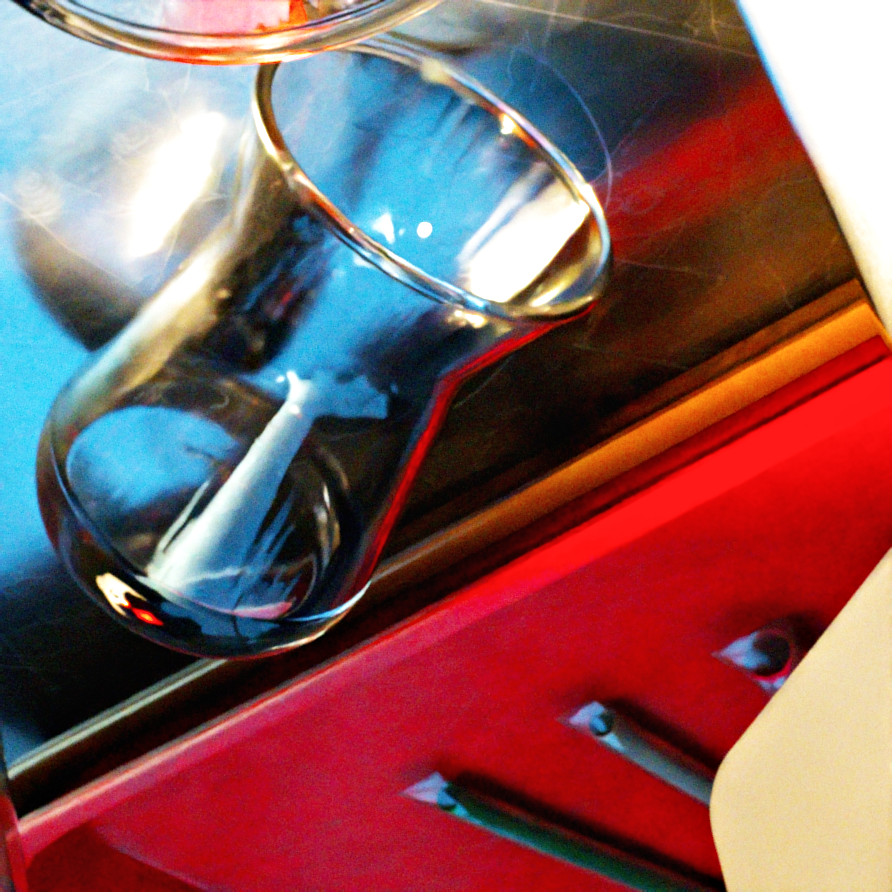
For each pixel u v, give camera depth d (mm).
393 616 355
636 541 363
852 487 366
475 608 336
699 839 479
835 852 85
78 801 361
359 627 359
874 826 82
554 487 338
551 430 360
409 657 377
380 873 452
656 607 384
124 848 414
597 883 485
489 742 412
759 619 398
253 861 432
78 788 374
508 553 348
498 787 430
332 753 401
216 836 419
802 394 331
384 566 348
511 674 392
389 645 340
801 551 380
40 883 390
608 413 360
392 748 405
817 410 315
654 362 351
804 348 324
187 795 401
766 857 90
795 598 394
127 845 413
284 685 347
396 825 434
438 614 337
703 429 364
